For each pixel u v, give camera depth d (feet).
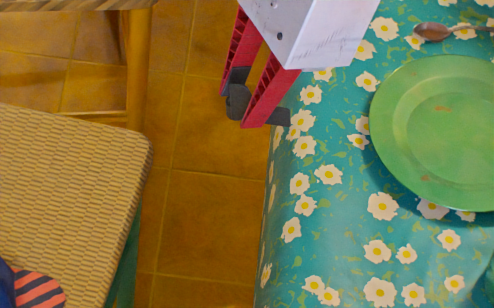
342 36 3.642
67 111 7.904
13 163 5.842
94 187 5.810
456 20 5.184
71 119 5.997
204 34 8.315
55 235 5.662
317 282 4.464
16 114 5.987
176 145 7.838
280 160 4.856
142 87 7.001
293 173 4.736
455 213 4.691
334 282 4.479
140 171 5.877
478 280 4.549
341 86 4.937
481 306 4.494
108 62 8.130
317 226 4.587
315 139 4.789
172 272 7.369
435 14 5.191
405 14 5.178
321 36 3.605
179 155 7.801
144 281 7.323
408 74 4.944
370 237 4.603
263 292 4.587
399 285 4.511
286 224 4.622
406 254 4.580
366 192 4.703
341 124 4.842
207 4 8.451
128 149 5.935
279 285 4.495
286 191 4.715
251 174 7.771
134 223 6.387
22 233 5.653
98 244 5.656
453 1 5.236
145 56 6.812
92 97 7.976
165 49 8.224
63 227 5.687
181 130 7.900
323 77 4.948
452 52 5.093
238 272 7.405
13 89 7.958
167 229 7.518
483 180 4.755
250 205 7.653
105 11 8.348
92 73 8.074
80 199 5.771
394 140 4.779
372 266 4.541
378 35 5.105
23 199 5.746
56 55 8.126
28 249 5.613
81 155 5.896
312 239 4.556
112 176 5.850
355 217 4.639
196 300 7.287
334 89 4.923
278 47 3.649
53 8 6.429
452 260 4.583
